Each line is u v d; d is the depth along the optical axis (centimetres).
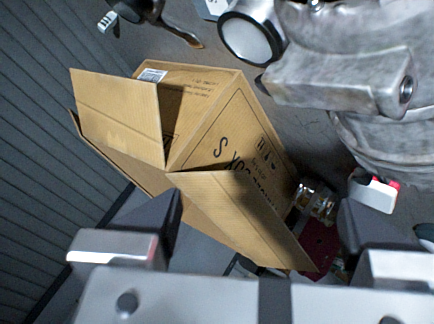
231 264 225.3
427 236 53.0
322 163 58.0
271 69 19.0
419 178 23.6
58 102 190.7
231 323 9.4
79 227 219.7
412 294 9.7
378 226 12.8
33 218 196.7
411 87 15.5
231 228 52.5
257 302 9.7
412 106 17.9
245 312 9.6
